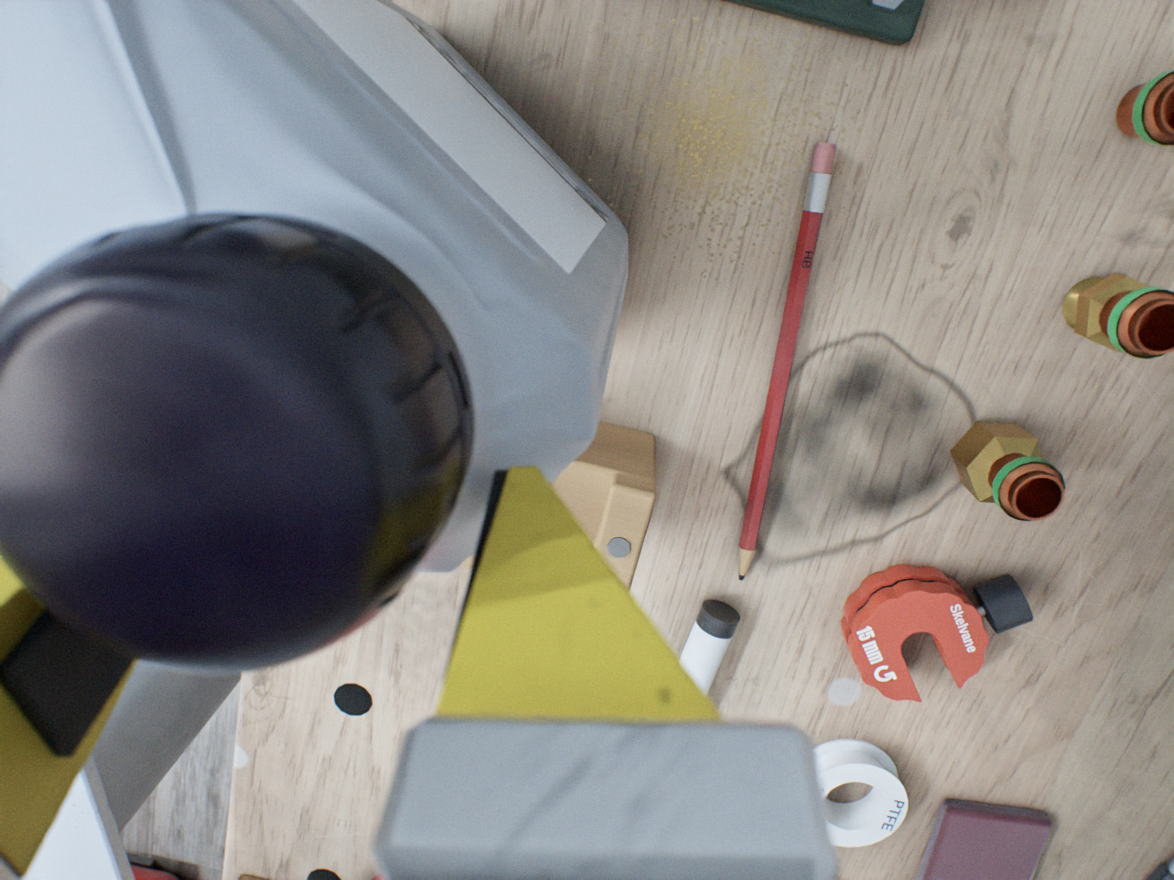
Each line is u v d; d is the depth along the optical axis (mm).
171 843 1553
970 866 374
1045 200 281
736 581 340
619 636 71
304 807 398
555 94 279
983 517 323
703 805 52
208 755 1472
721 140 281
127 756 656
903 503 323
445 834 51
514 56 276
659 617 348
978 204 283
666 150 283
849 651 332
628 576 272
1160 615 334
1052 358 300
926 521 326
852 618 333
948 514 324
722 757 55
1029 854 369
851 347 303
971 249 289
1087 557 327
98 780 474
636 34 271
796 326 295
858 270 293
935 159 279
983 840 368
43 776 83
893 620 317
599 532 268
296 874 413
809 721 362
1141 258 286
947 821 366
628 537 267
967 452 303
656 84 276
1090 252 286
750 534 324
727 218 290
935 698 354
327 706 376
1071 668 345
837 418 313
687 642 342
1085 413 306
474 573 84
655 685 66
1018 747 360
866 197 285
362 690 371
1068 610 335
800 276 288
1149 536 322
